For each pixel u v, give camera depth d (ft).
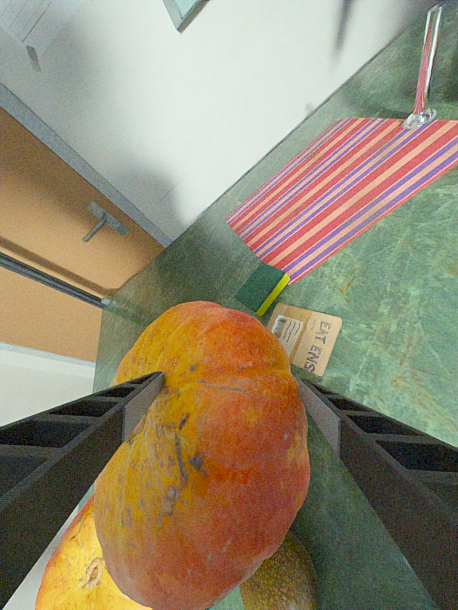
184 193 2.760
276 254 1.472
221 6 1.848
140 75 1.931
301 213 1.533
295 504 0.287
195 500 0.266
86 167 2.193
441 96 1.357
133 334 2.032
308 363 1.005
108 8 1.638
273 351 0.399
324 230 1.340
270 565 0.601
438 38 1.046
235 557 0.255
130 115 2.079
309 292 1.200
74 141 2.048
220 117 2.372
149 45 1.836
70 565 0.792
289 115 2.632
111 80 1.884
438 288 0.877
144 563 0.279
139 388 0.303
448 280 0.871
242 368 0.345
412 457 0.202
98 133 2.076
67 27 1.623
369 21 2.321
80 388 4.169
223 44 2.005
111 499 0.342
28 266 2.133
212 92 2.204
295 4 2.015
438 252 0.941
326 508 0.748
